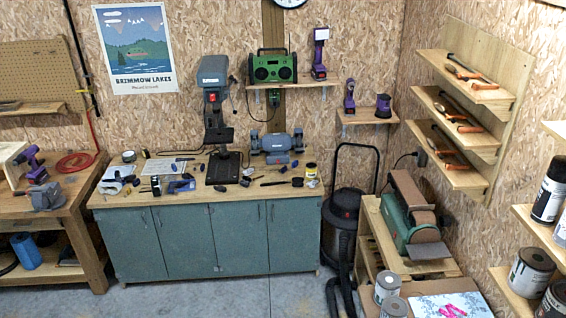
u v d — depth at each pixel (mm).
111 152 2894
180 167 2714
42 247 2921
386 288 1620
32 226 2415
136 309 2707
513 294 1186
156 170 2686
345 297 2626
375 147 2894
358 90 2783
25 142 2493
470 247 1842
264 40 2544
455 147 1898
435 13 2075
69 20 2346
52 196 2242
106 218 2473
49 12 2348
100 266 2764
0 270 2685
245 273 2835
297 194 2455
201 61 2413
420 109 2354
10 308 2715
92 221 3224
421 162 2300
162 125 2810
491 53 1568
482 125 1666
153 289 2855
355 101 2827
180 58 2564
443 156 1787
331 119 2890
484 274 1728
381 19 2529
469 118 1693
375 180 2941
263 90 2728
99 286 2770
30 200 2335
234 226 2589
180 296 2799
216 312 2680
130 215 2475
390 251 2068
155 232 2565
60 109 2546
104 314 2673
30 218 2381
